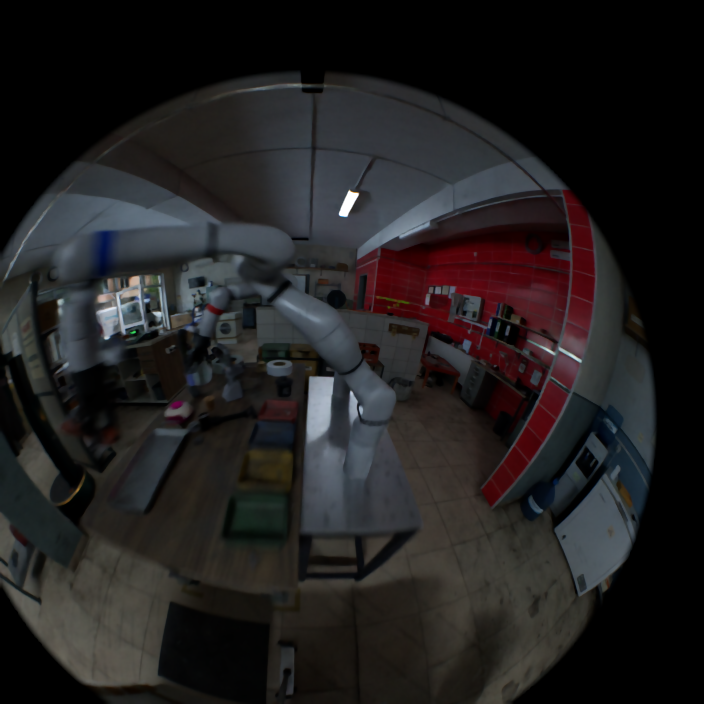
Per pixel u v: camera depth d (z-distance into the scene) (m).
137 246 0.143
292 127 0.518
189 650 0.488
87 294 0.146
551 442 0.805
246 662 0.509
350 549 1.132
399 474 0.657
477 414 2.636
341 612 0.796
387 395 0.463
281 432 0.740
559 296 0.899
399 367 2.889
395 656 0.526
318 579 0.968
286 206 2.608
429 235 2.286
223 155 0.836
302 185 1.803
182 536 0.388
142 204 0.967
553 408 0.734
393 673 0.433
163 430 0.676
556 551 0.652
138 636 0.432
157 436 0.675
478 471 1.651
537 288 1.233
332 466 0.686
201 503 0.475
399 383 2.870
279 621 0.744
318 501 0.568
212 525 0.428
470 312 2.794
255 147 0.803
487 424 2.405
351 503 0.564
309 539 0.525
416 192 1.463
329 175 1.480
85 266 0.102
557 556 0.606
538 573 0.604
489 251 1.878
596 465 0.539
